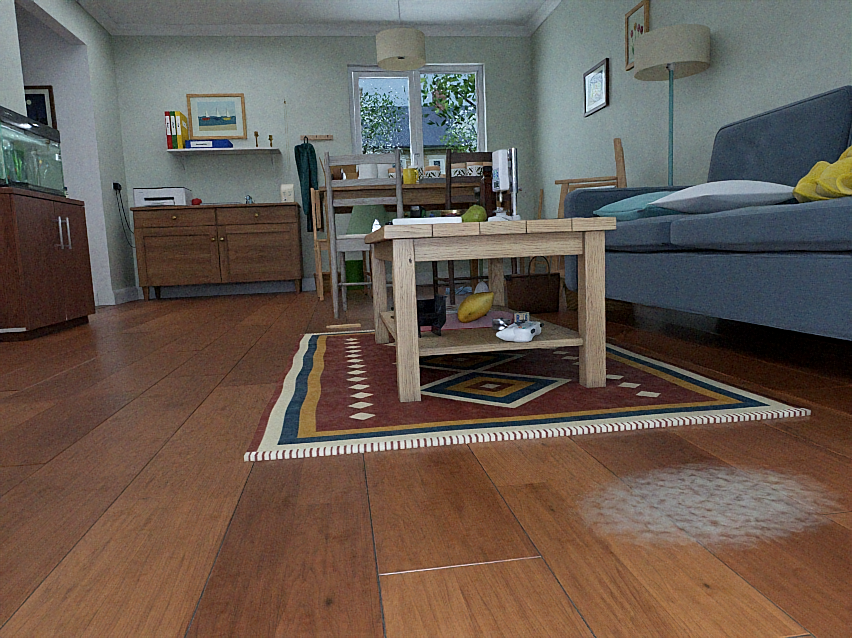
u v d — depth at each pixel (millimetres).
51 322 3081
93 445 1204
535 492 887
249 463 1062
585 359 1478
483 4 5162
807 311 1420
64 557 755
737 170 2539
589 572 668
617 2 4039
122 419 1391
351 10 5169
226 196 5579
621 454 1027
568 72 4929
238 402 1503
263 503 889
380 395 1494
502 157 1844
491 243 1423
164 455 1125
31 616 630
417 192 3732
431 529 785
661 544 722
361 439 1138
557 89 5188
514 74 5817
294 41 5513
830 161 2063
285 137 5593
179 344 2550
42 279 3014
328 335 2561
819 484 873
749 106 2827
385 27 5548
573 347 2037
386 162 3170
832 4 2333
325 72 5579
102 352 2422
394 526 798
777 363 1686
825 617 572
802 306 1435
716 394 1350
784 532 737
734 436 1095
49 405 1556
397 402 1419
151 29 5308
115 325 3402
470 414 1285
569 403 1344
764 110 2731
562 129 5128
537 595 628
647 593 624
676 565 674
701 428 1149
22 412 1495
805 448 1020
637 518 790
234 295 5513
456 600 626
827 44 2367
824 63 2386
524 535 758
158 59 5374
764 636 550
